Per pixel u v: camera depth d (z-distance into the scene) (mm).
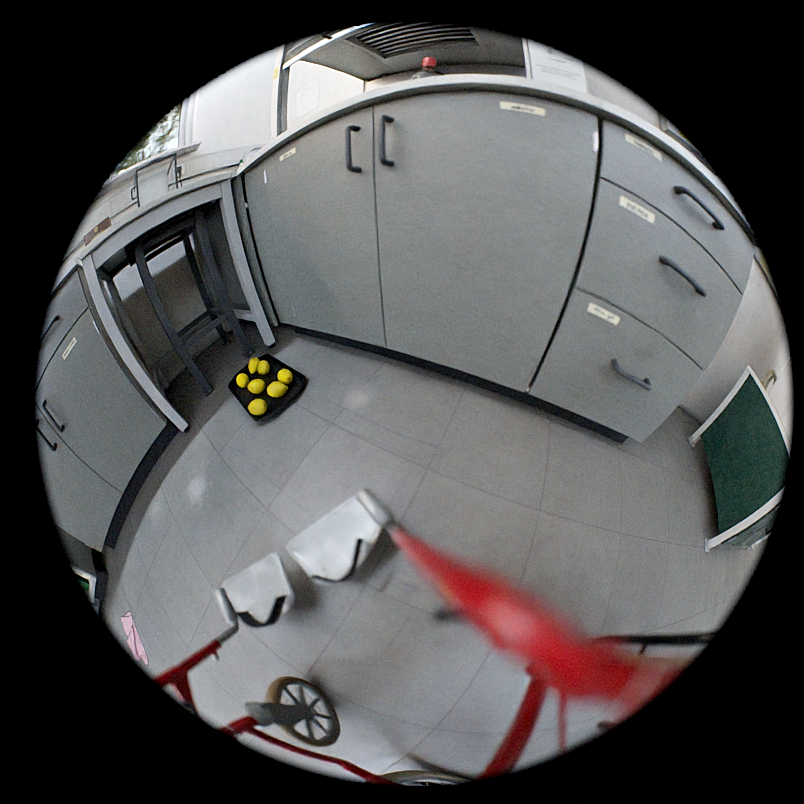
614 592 263
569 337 420
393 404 704
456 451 593
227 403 703
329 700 132
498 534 439
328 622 293
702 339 174
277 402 706
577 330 397
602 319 344
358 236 464
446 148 228
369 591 355
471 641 269
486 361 588
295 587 338
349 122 198
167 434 533
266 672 147
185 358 583
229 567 328
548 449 587
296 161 300
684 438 547
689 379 249
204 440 579
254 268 664
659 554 274
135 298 390
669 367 284
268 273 697
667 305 214
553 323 418
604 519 417
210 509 422
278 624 262
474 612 56
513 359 541
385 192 350
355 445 603
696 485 366
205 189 249
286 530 430
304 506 478
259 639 215
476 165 241
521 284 396
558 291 362
